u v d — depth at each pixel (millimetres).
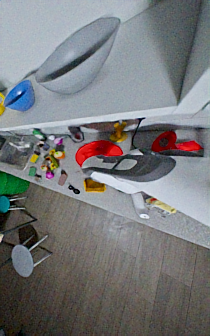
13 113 341
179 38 138
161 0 176
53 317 1114
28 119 275
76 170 695
